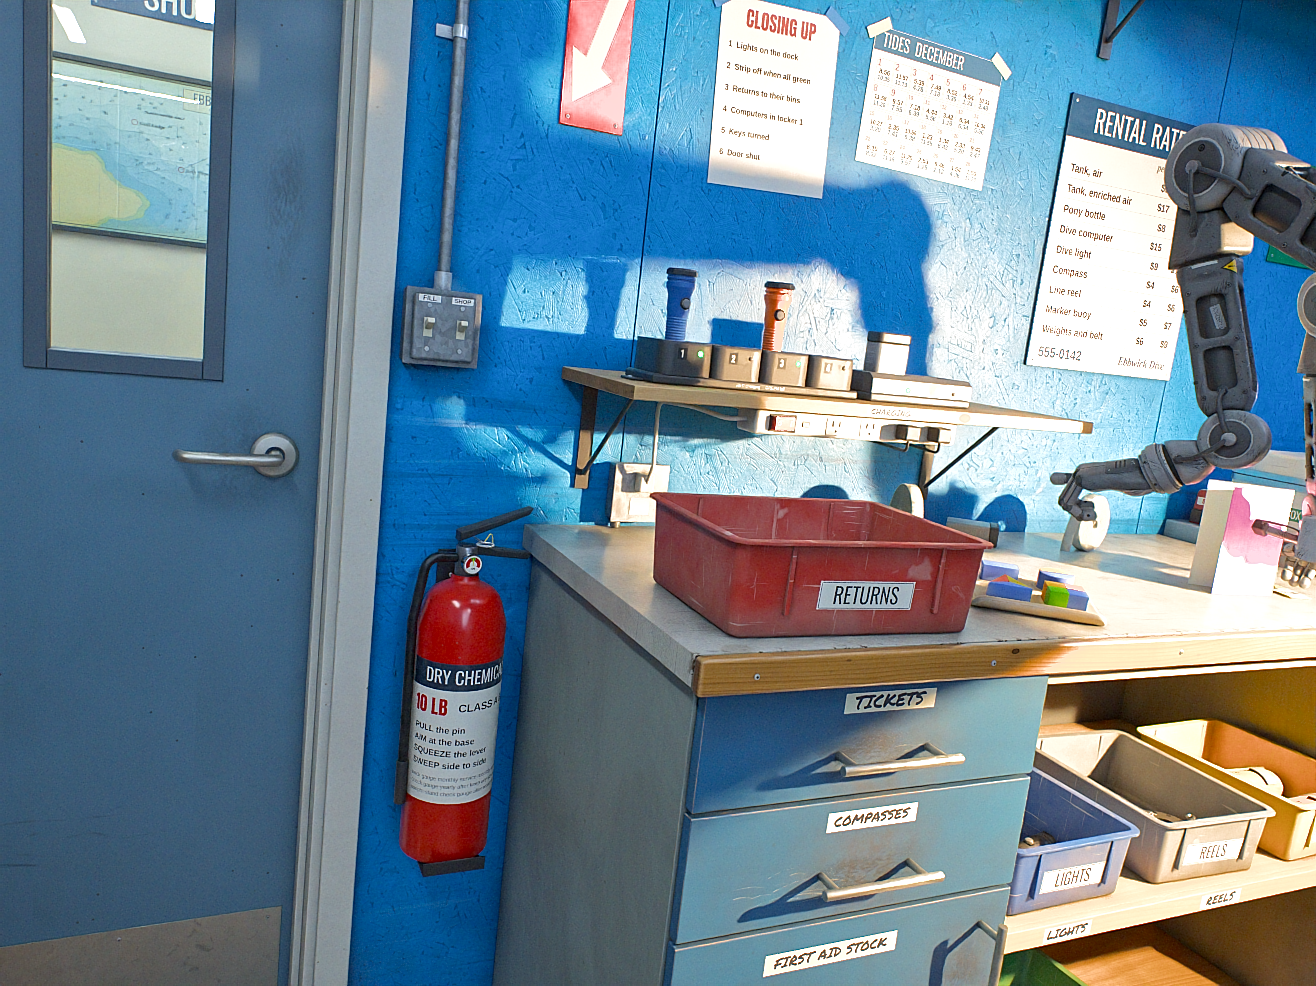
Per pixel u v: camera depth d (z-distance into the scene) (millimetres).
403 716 1429
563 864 1407
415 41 1358
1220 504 1660
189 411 1399
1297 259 1091
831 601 1133
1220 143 1148
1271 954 1919
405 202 1393
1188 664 1346
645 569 1361
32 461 1333
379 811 1554
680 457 1654
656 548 1285
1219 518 1663
